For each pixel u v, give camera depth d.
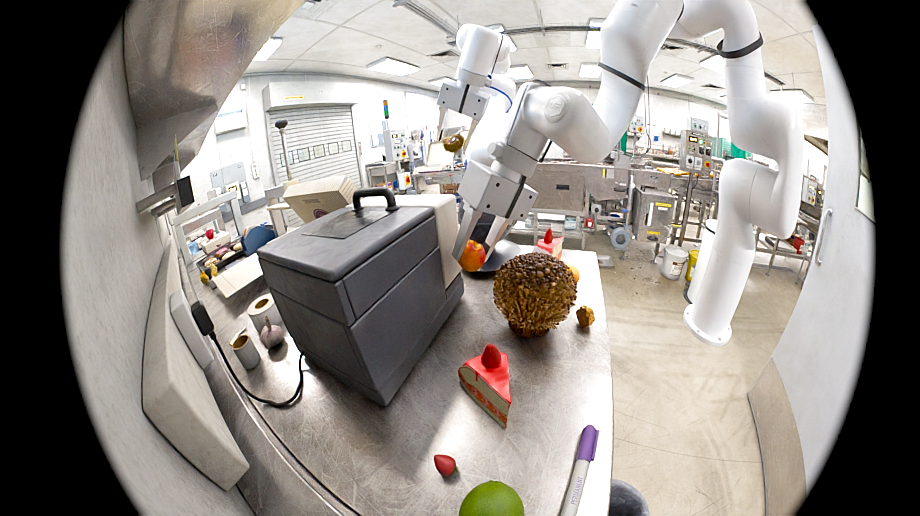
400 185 2.752
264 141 2.920
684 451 0.648
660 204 1.794
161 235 0.461
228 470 0.078
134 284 0.089
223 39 0.183
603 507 0.151
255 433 0.151
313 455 0.221
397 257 0.310
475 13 2.552
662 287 1.860
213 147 2.081
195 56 0.161
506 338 0.418
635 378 1.148
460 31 0.475
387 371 0.300
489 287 0.568
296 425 0.257
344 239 0.292
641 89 0.246
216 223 1.657
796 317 0.394
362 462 0.226
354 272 0.242
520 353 0.383
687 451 0.639
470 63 0.458
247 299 0.569
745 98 0.153
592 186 2.277
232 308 0.523
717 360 1.006
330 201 0.531
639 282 1.996
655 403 0.959
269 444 0.145
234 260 0.892
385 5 2.027
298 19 1.661
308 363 0.372
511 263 0.409
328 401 0.305
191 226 1.369
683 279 1.896
